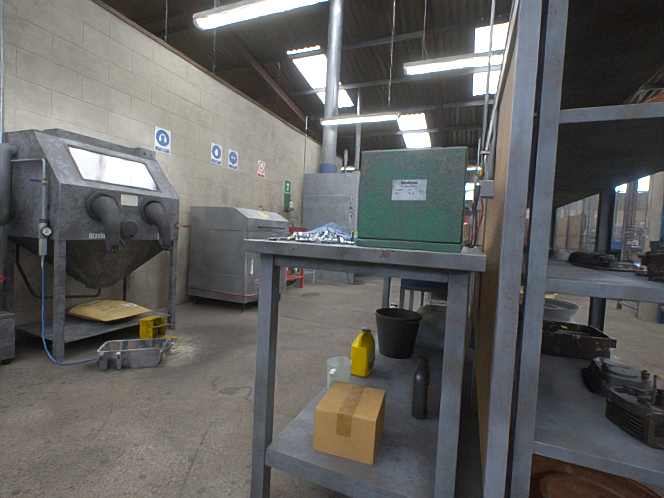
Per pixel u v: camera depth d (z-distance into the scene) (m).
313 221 6.457
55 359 2.136
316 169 7.096
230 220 3.688
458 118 11.834
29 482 1.172
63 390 1.812
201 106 4.025
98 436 1.441
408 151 0.890
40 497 1.111
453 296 0.853
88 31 2.818
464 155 0.837
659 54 1.049
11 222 2.293
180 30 8.727
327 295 4.936
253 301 4.058
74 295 2.598
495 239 1.065
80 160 2.759
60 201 2.093
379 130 13.435
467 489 1.245
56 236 2.100
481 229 2.299
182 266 3.914
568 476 1.007
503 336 0.731
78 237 2.203
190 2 7.269
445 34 8.033
